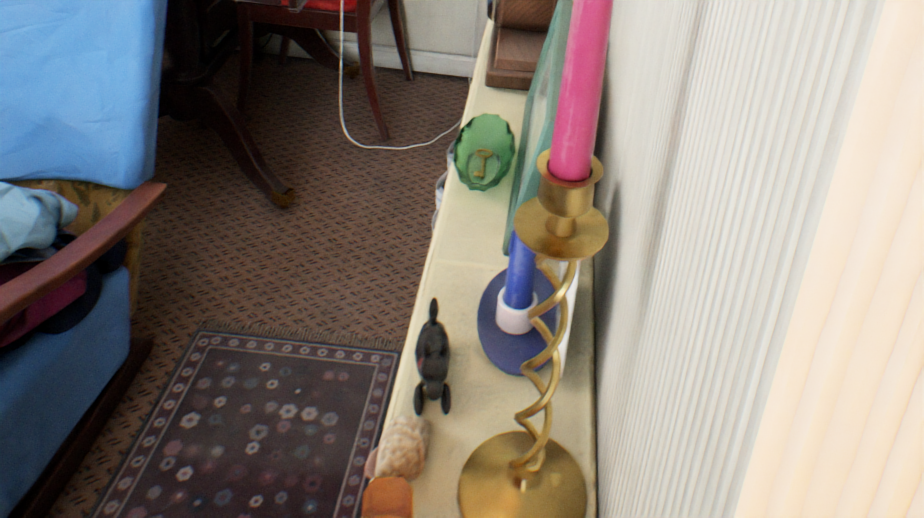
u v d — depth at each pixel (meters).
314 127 2.819
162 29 1.811
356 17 2.617
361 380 1.927
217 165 2.578
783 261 0.219
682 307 0.337
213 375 1.894
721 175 0.296
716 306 0.283
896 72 0.180
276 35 3.203
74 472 1.682
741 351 0.248
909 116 0.185
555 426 0.555
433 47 3.213
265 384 1.888
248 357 1.948
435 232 0.714
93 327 1.663
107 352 1.730
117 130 1.749
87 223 1.772
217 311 2.066
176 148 2.631
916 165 0.189
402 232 2.400
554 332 0.619
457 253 0.692
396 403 0.557
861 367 0.214
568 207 0.410
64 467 1.640
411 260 2.302
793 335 0.211
